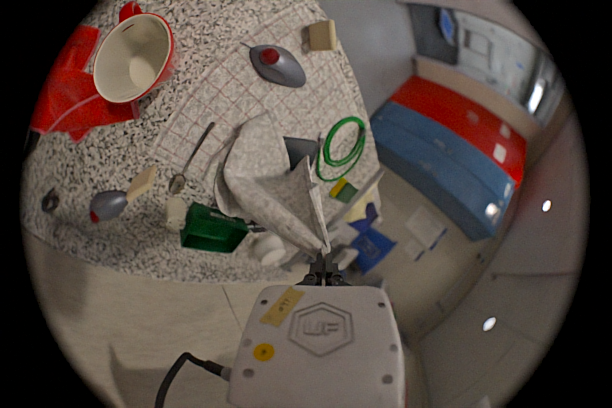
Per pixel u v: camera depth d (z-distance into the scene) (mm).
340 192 486
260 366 51
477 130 978
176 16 64
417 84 1510
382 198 1821
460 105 1131
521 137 577
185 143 192
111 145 109
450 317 910
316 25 148
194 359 56
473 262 990
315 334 72
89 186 99
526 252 376
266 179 291
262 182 280
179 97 148
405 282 1379
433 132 1269
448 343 620
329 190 504
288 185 299
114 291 122
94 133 77
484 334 350
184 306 245
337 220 632
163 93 130
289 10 130
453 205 1111
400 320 1240
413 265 1400
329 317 85
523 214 601
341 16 739
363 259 1165
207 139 211
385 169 1910
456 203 1047
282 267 680
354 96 315
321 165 409
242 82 185
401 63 1368
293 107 259
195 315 249
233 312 340
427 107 1367
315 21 160
